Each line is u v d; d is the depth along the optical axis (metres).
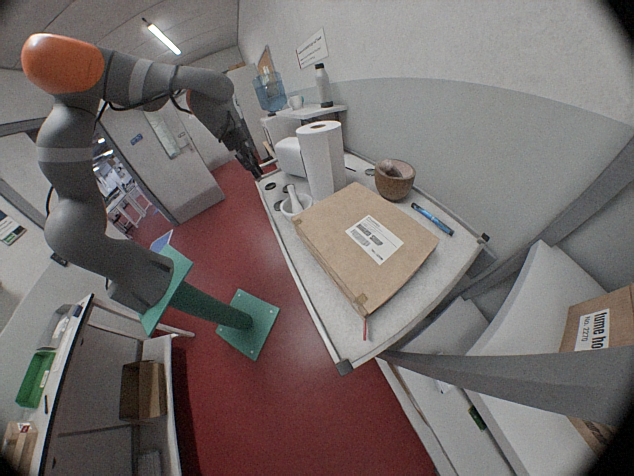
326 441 0.400
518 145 0.136
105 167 4.920
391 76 0.351
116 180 5.542
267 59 1.159
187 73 0.213
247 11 0.827
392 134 0.509
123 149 1.170
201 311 0.609
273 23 0.669
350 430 0.423
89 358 0.310
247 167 0.412
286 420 0.517
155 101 0.218
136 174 1.470
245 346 0.884
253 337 0.925
